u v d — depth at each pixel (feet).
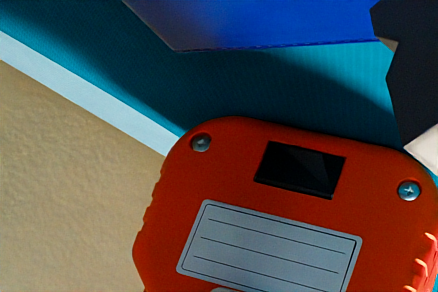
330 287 0.777
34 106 1.124
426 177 0.809
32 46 0.901
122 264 1.141
